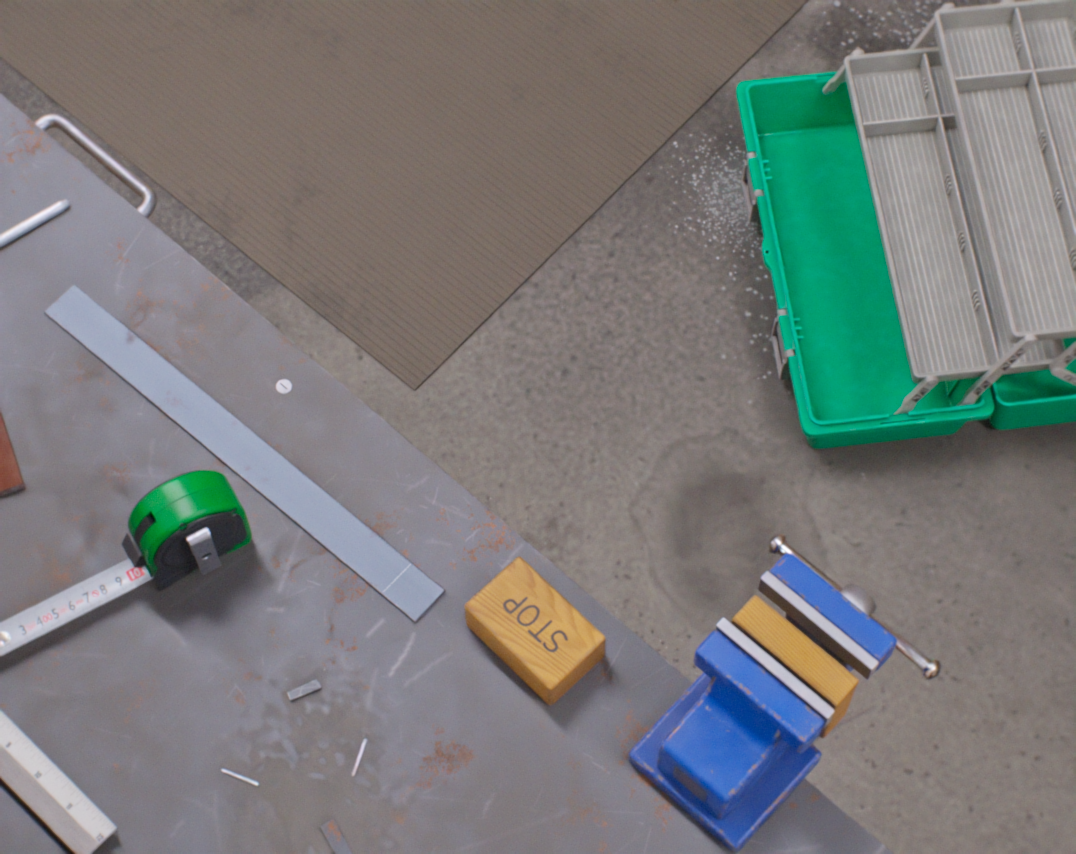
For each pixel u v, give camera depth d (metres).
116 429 1.332
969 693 2.157
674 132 2.425
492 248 2.365
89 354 1.353
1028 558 2.216
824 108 2.395
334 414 1.336
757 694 1.163
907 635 2.182
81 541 1.302
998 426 2.246
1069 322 2.123
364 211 2.385
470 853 1.223
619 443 2.271
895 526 2.231
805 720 1.157
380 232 2.374
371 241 2.369
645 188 2.398
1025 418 2.229
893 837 2.098
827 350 2.309
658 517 2.236
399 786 1.239
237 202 2.389
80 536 1.303
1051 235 2.164
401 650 1.272
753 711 1.172
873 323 2.322
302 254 2.362
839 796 2.115
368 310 2.333
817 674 1.175
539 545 2.224
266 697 1.261
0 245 1.381
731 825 1.214
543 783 1.239
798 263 2.352
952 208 2.253
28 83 2.458
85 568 1.294
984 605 2.195
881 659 1.173
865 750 2.133
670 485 2.251
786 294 2.241
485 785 1.239
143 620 1.281
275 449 1.326
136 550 1.250
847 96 2.383
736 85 2.453
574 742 1.249
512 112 2.436
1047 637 2.181
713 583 2.206
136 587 1.289
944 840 2.096
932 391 2.289
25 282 1.375
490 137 2.422
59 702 1.260
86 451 1.326
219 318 1.363
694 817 1.225
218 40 2.477
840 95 2.380
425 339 2.319
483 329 2.327
